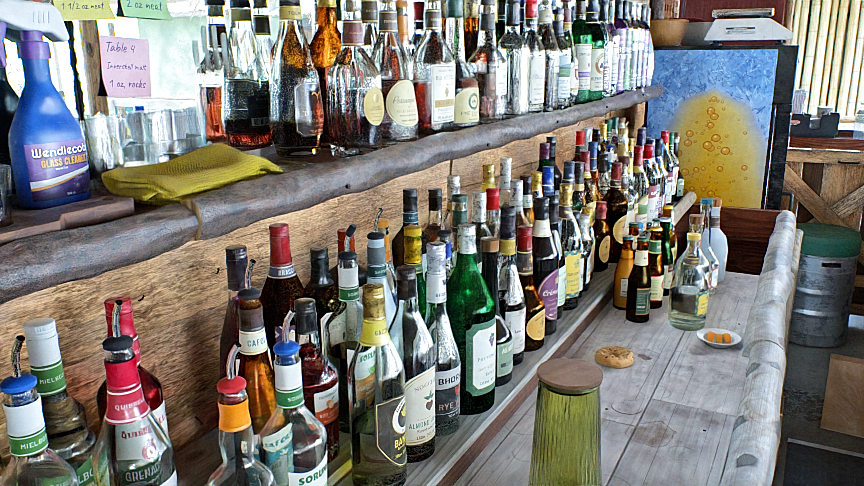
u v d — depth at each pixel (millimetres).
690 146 3180
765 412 1369
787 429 3225
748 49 2992
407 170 1168
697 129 3151
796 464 2948
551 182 2066
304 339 1215
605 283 2063
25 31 780
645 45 2798
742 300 2102
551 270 1651
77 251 665
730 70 3039
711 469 1269
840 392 3165
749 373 1555
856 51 7065
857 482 2826
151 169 870
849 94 7182
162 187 794
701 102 3118
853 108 7191
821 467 2929
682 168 3217
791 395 3535
